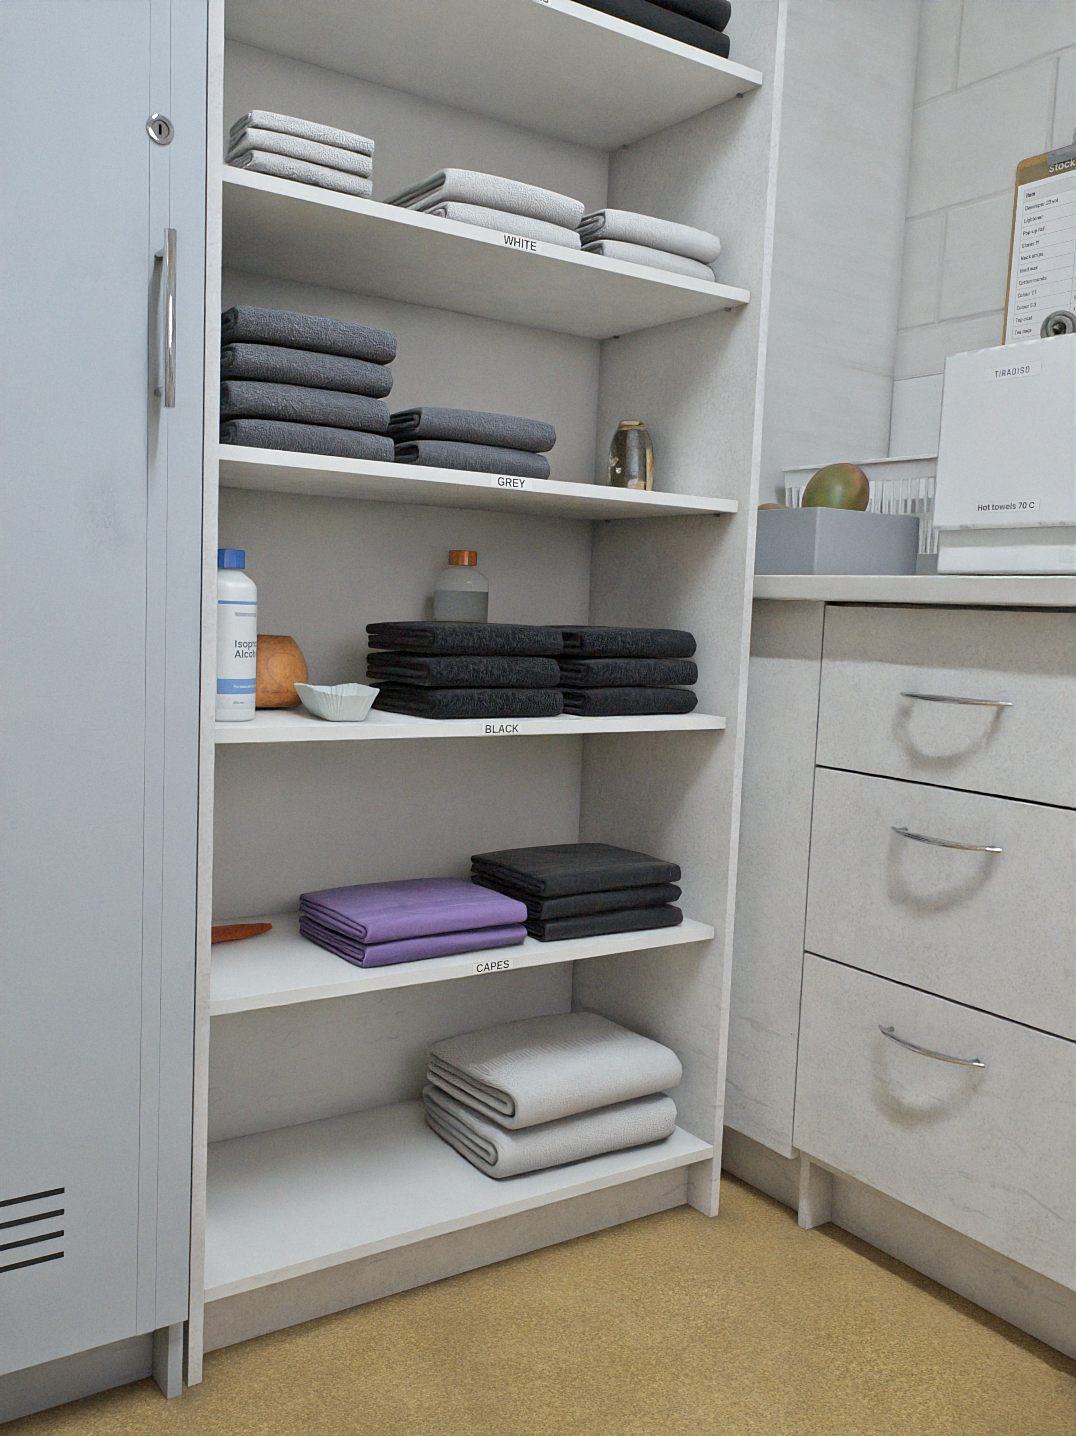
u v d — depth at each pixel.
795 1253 1.727
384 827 1.857
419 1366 1.439
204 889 1.339
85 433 1.196
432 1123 1.814
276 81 1.656
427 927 1.563
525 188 1.538
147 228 1.210
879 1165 1.653
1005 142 2.177
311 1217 1.554
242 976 1.476
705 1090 1.819
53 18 1.146
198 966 1.344
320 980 1.472
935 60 2.292
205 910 1.342
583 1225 1.750
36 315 1.162
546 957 1.632
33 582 1.184
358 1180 1.657
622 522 1.950
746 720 1.842
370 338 1.445
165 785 1.274
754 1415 1.377
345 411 1.438
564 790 2.036
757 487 1.726
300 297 1.703
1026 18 2.141
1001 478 1.679
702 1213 1.829
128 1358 1.388
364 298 1.755
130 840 1.259
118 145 1.188
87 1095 1.261
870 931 1.656
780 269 2.193
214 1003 1.382
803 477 2.158
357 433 1.455
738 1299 1.606
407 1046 1.918
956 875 1.544
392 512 1.813
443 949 1.579
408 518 1.828
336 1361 1.443
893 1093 1.631
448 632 1.548
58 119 1.156
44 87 1.147
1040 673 1.444
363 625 1.805
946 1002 1.560
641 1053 1.788
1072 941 1.418
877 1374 1.461
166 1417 1.336
